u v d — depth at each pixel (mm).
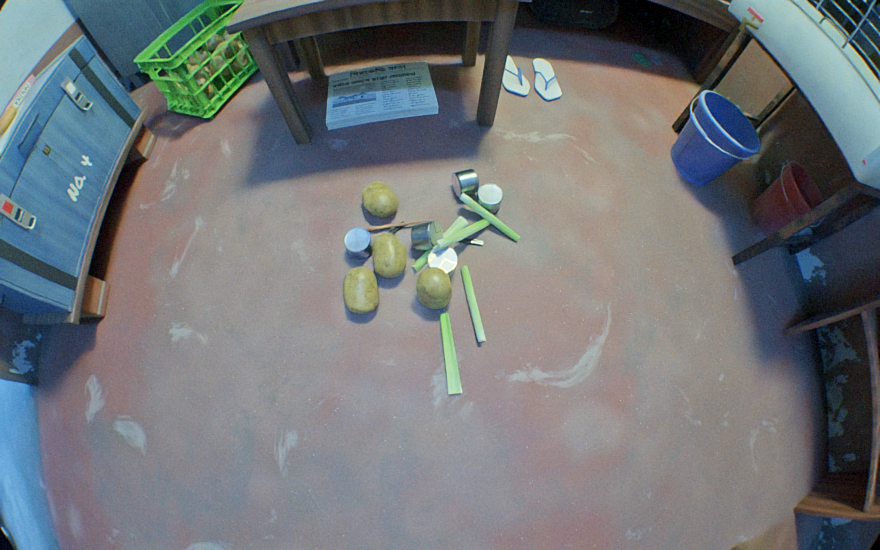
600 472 547
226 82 914
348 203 756
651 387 610
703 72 988
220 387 590
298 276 688
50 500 353
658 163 841
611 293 689
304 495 521
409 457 562
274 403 587
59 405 502
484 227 739
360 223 737
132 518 429
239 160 809
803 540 363
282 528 488
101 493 433
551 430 583
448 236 652
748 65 777
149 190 778
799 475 473
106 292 639
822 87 273
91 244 567
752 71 769
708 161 711
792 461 497
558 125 870
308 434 569
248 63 917
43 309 440
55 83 342
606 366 630
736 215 791
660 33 1216
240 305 659
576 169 811
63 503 371
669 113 941
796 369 604
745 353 631
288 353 627
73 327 601
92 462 463
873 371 292
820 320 501
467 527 510
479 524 513
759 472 504
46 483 375
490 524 513
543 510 522
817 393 566
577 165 817
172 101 862
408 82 881
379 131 841
